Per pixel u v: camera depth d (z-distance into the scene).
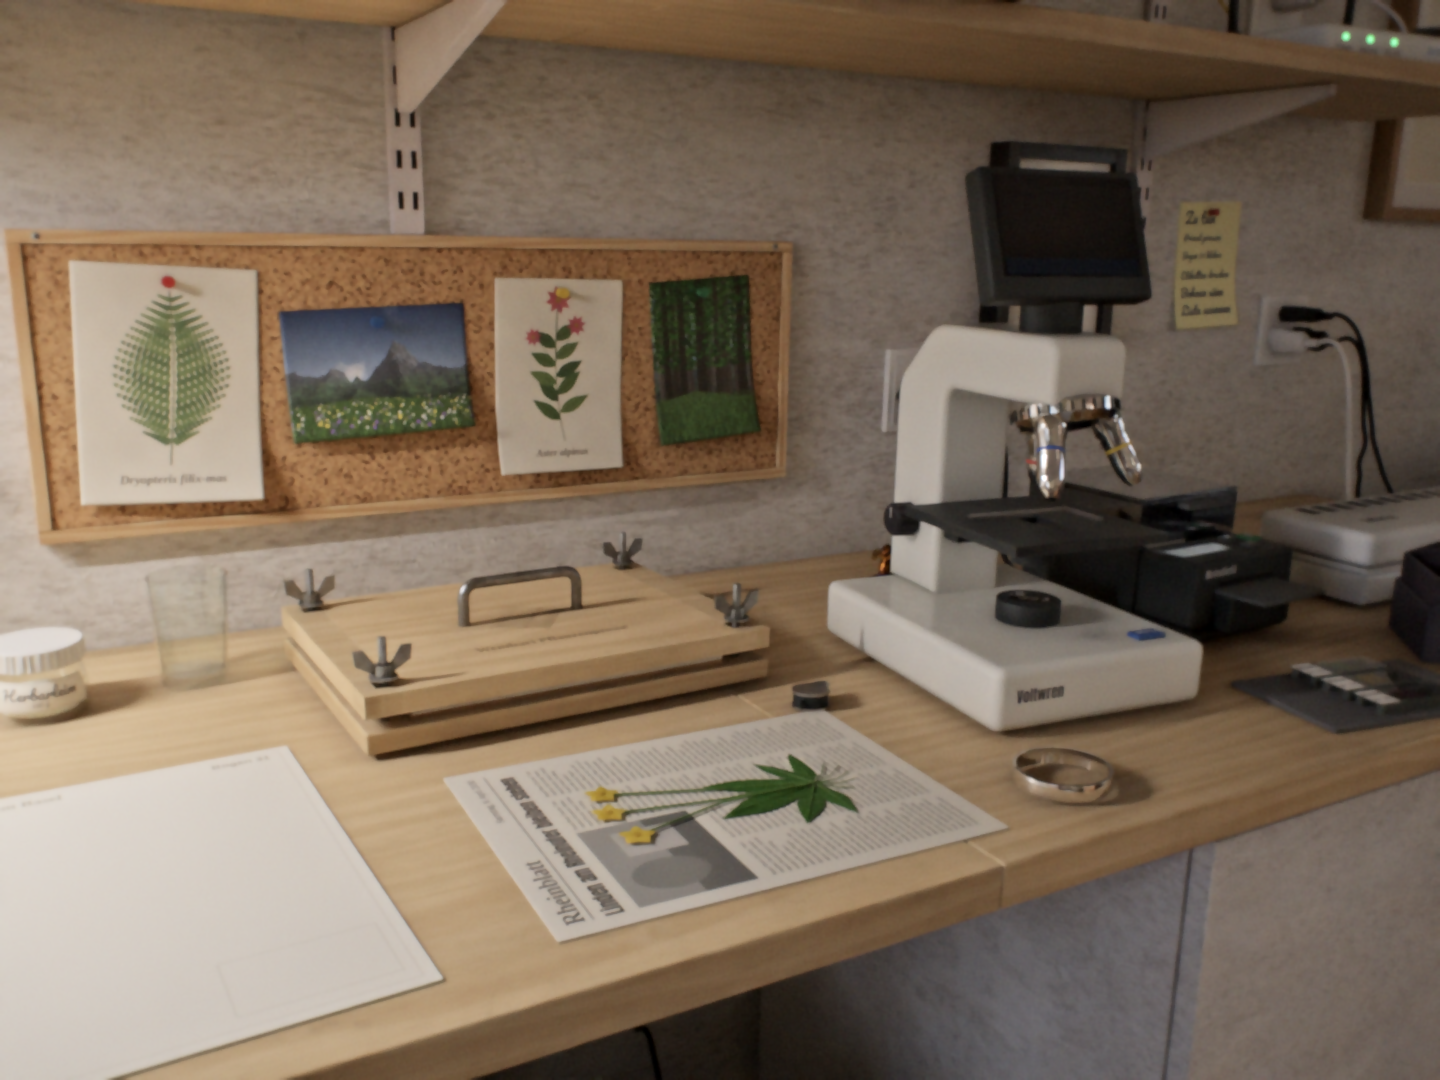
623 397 1.144
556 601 0.974
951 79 1.228
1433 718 0.883
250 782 0.743
